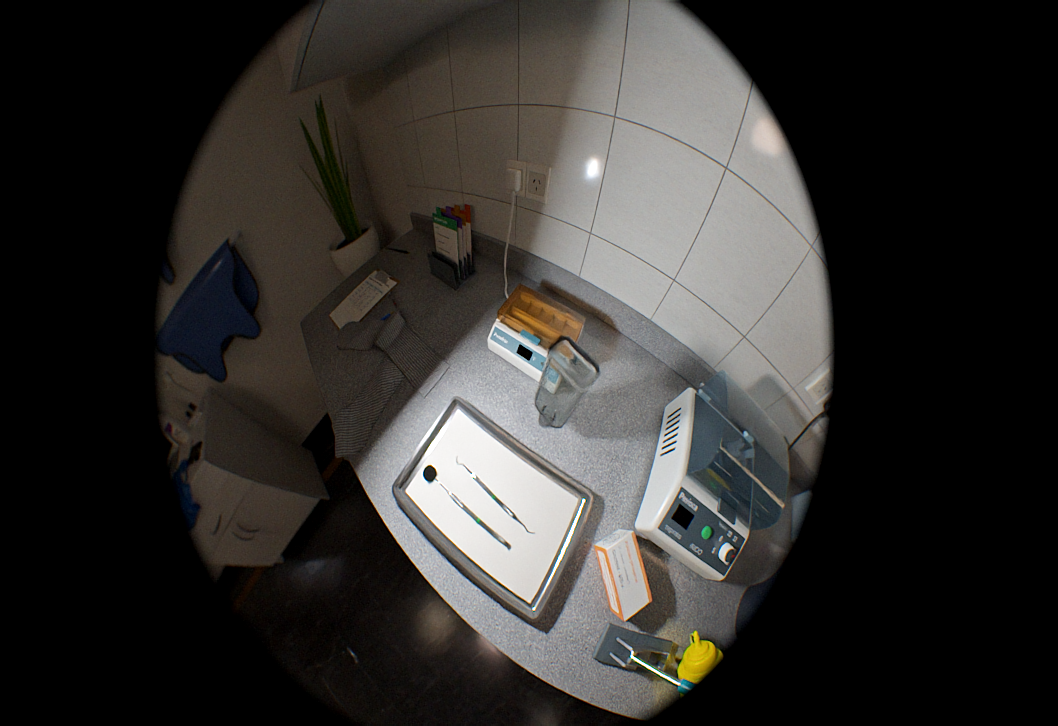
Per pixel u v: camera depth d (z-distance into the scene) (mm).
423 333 449
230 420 468
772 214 95
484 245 570
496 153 381
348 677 346
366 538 849
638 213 275
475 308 483
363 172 782
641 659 91
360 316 488
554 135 286
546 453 305
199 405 311
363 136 612
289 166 469
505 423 336
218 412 404
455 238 454
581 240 389
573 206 355
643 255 311
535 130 299
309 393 995
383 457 305
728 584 113
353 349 434
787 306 118
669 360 361
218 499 278
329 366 410
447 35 222
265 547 503
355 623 562
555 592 194
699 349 306
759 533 129
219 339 387
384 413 349
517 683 445
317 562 709
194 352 278
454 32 213
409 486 280
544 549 228
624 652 118
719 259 202
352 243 666
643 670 90
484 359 405
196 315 268
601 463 287
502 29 183
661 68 111
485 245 567
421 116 410
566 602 184
